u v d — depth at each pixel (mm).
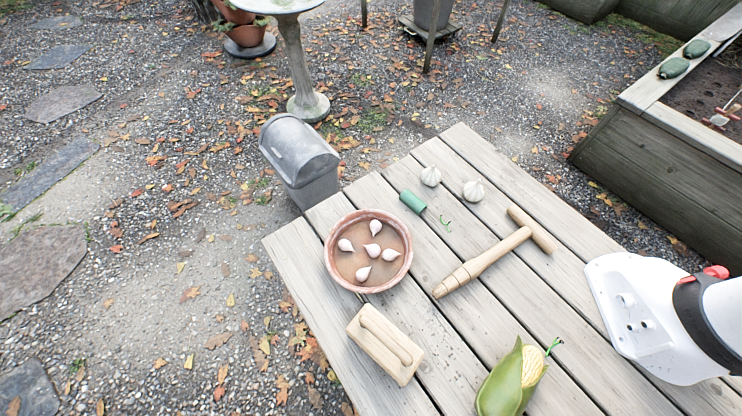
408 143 1851
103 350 1125
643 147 1461
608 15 3104
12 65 2091
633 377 455
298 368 1124
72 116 1833
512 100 2168
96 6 2631
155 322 1184
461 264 547
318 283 512
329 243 530
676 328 411
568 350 472
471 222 601
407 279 525
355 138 1852
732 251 1382
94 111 1862
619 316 496
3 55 2148
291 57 1617
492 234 587
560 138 1946
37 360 1091
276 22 2638
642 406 434
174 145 1742
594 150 1665
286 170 1153
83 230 1394
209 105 1959
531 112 2099
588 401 434
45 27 2380
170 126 1823
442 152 710
